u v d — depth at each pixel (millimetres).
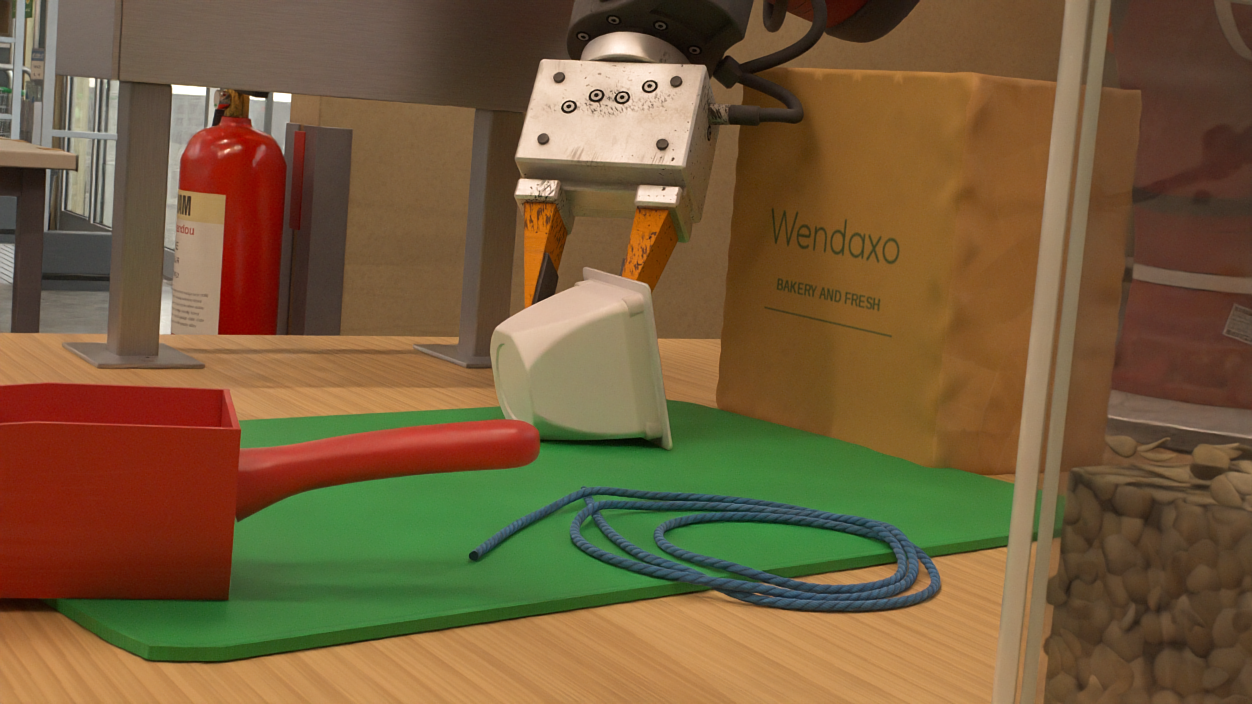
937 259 860
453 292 2672
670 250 913
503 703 488
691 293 2878
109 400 586
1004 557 708
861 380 910
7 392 578
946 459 865
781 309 970
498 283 1131
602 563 629
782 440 906
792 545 679
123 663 496
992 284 868
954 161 851
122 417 587
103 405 585
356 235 2585
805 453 875
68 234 8281
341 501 693
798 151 959
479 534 657
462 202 2660
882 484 812
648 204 897
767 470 824
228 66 977
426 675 507
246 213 2487
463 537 651
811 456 868
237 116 2521
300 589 566
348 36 1009
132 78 953
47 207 8247
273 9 985
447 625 552
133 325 1021
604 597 591
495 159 1119
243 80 982
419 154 2616
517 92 1065
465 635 547
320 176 2543
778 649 559
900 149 887
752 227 995
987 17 3101
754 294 992
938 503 780
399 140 2598
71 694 468
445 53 1039
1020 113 862
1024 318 880
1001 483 837
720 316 2912
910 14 3019
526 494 732
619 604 596
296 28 993
